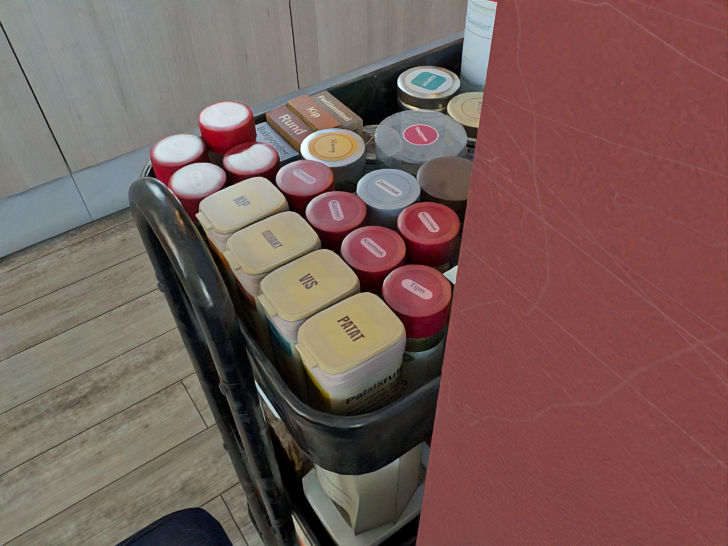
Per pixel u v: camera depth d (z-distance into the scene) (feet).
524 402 0.395
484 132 0.310
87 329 4.282
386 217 1.384
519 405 0.402
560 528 0.430
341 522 1.753
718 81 0.199
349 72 5.637
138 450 3.654
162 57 4.331
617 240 0.266
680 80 0.209
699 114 0.209
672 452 0.296
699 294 0.242
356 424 1.064
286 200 1.411
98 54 4.064
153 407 3.851
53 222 4.834
